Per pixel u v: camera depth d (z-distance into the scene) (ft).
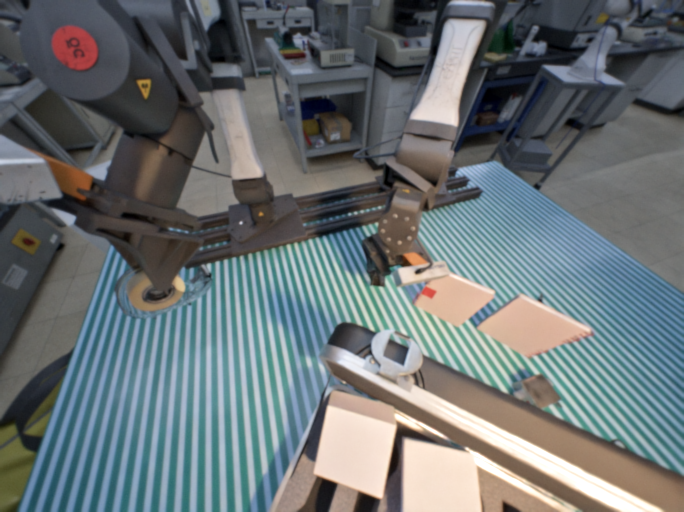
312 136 7.474
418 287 1.828
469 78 6.444
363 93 6.726
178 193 0.772
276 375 1.427
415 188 1.062
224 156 7.881
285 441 1.232
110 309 1.680
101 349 1.508
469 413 0.559
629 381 1.432
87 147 8.132
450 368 0.624
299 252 2.031
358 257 2.005
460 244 2.114
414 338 1.579
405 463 0.960
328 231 2.137
